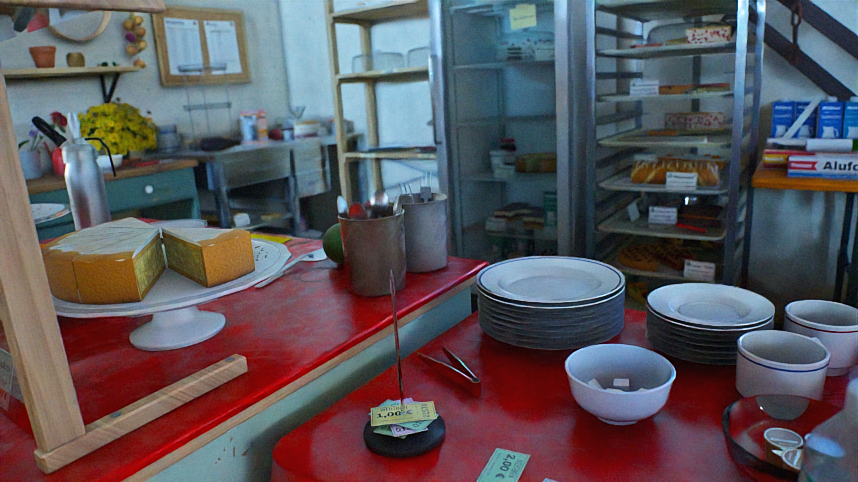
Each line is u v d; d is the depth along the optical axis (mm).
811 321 654
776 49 2124
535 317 676
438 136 2470
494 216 2881
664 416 556
